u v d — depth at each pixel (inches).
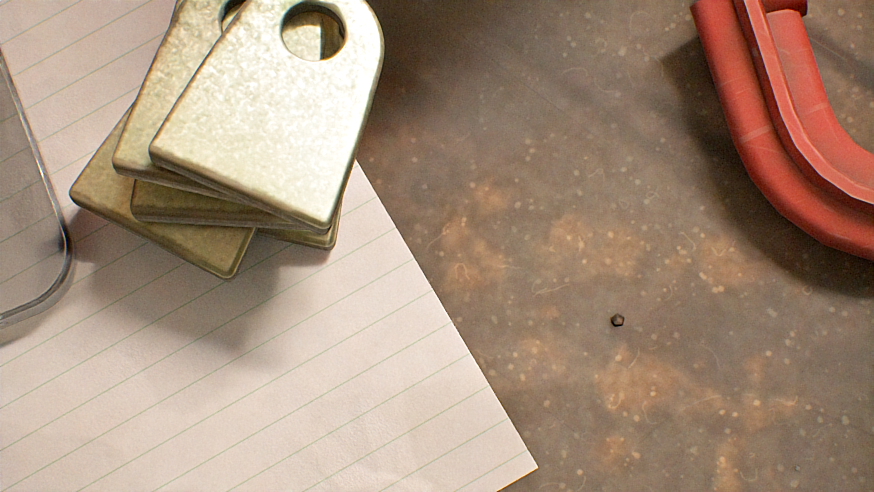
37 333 20.51
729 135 20.67
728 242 20.46
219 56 19.28
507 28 20.95
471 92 20.84
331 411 20.26
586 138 20.71
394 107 20.84
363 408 20.26
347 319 20.43
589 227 20.54
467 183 20.66
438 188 20.67
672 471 20.06
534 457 20.13
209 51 19.32
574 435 20.16
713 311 20.34
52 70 21.01
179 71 19.54
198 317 20.48
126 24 21.07
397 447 20.17
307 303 20.47
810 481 20.00
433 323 20.39
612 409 20.20
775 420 20.12
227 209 19.75
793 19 20.13
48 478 20.23
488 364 20.32
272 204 18.97
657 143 20.67
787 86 19.88
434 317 20.40
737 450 20.08
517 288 20.45
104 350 20.45
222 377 20.36
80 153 20.83
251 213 19.75
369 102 19.30
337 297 20.47
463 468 20.11
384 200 20.66
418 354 20.34
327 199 19.01
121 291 20.56
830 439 20.07
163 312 20.50
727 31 20.10
